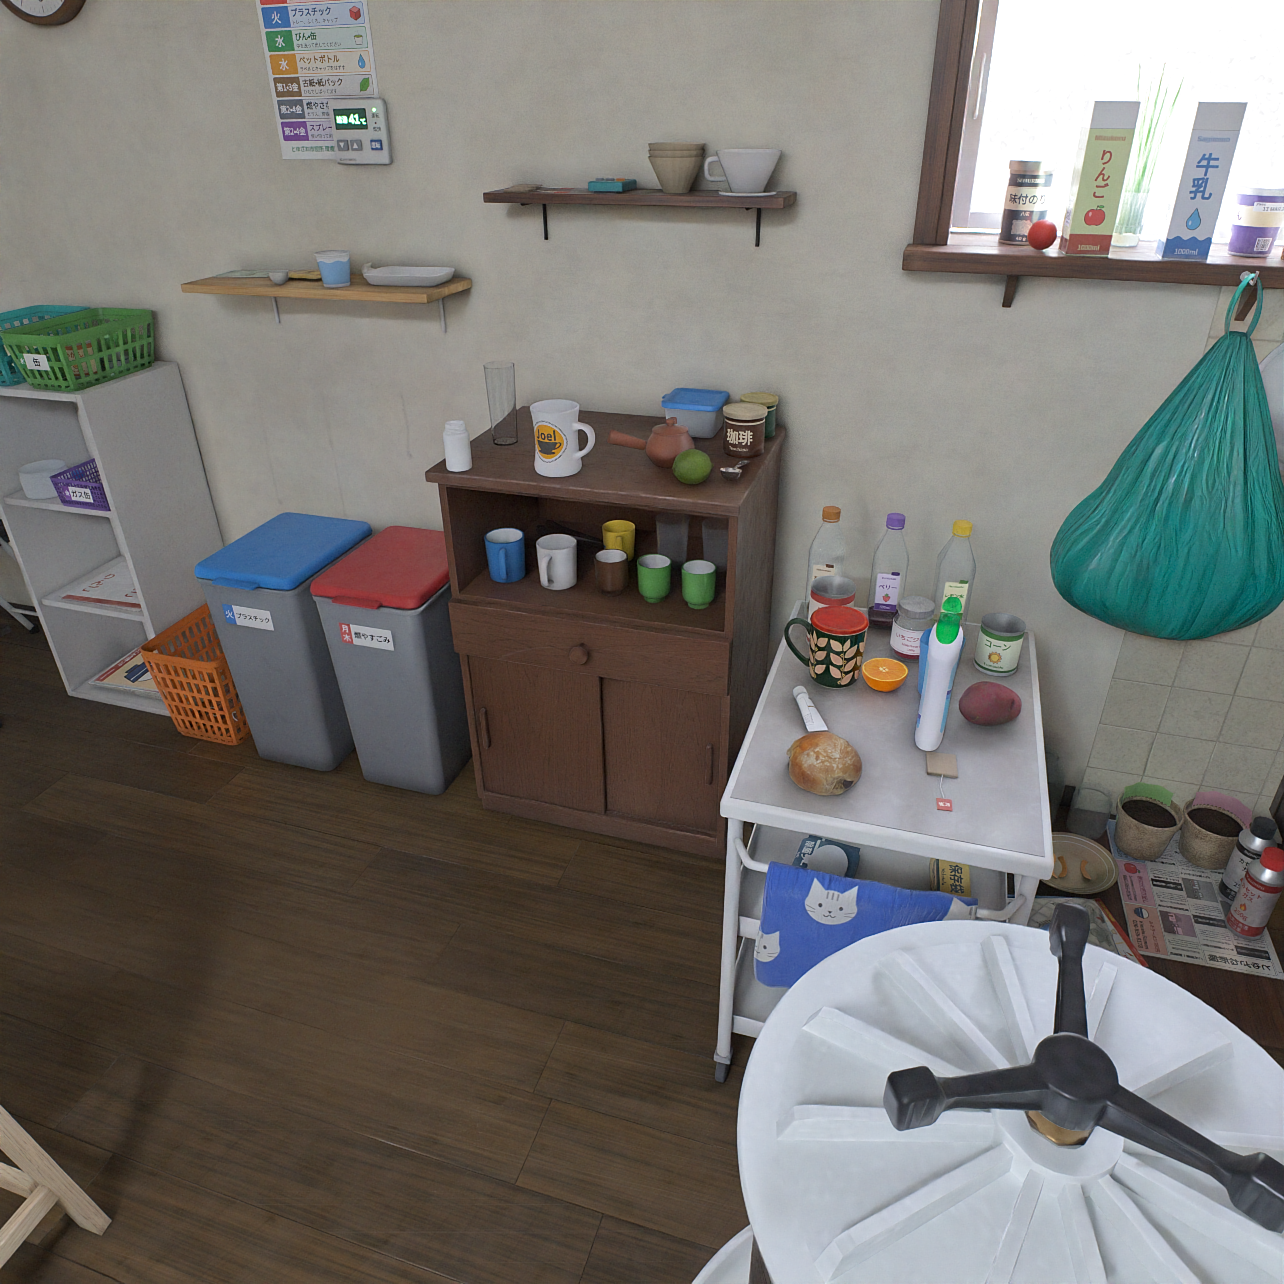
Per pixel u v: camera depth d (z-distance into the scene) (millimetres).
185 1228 1371
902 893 1202
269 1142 1489
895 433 1885
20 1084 1577
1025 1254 484
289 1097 1558
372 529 2407
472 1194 1416
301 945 1843
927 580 2017
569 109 1772
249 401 2328
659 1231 1368
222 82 1949
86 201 2189
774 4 1589
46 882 1995
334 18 1817
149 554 2337
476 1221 1381
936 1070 562
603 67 1718
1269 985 1727
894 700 1471
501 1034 1664
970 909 1180
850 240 1736
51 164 2169
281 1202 1405
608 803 2074
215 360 2299
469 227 1943
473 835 2117
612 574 1827
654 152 1663
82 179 2163
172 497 2383
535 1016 1696
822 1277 484
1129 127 1460
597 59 1714
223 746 2417
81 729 2487
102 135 2092
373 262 2046
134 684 2598
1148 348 1672
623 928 1876
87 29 1980
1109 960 663
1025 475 1847
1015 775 1306
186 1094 1562
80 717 2536
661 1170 1447
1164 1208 501
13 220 2278
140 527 2297
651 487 1647
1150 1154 527
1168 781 2074
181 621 2452
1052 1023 610
